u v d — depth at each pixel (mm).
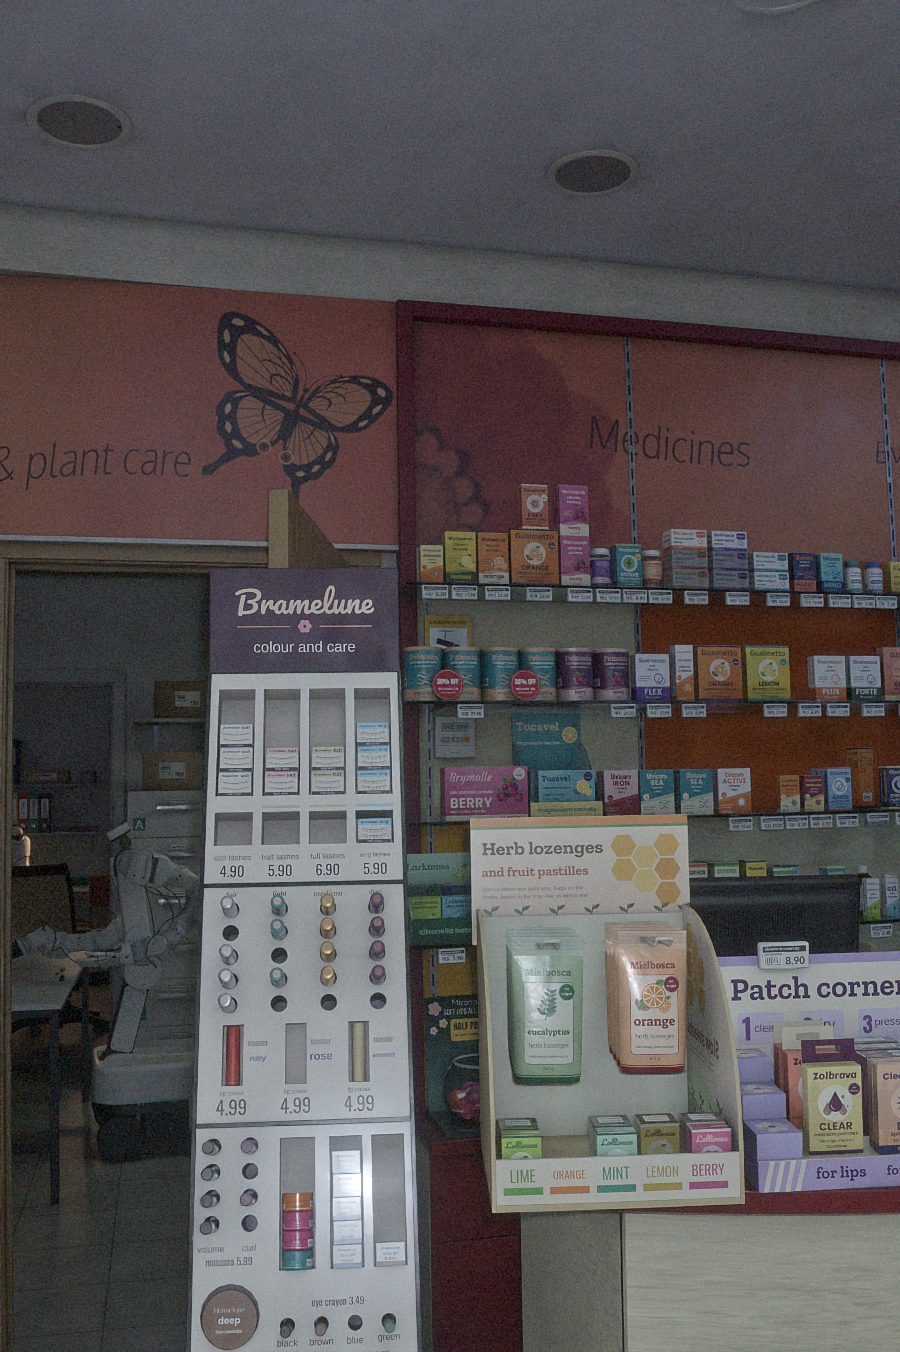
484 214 3184
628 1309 1407
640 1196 1322
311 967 1560
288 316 3238
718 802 3165
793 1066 1461
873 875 3508
